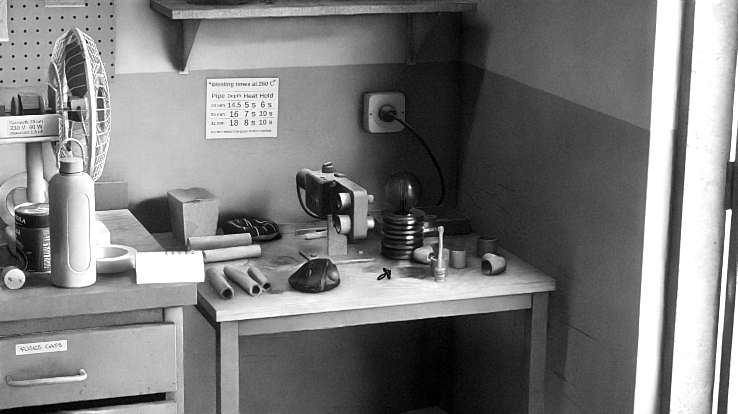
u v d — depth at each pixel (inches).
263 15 130.68
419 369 151.81
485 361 145.21
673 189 117.08
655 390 120.48
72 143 135.67
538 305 127.71
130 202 138.55
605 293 123.22
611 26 119.61
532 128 133.15
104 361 115.62
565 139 127.76
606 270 122.84
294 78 141.13
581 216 126.08
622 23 118.05
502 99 138.22
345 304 121.49
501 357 141.91
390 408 151.68
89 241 114.46
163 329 116.62
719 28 113.79
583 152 125.07
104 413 116.51
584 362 127.21
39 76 132.51
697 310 118.50
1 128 119.71
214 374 144.79
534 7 131.33
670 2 113.55
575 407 129.17
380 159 145.65
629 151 118.34
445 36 145.14
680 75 115.15
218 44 138.09
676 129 116.04
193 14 128.67
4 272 114.21
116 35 134.90
